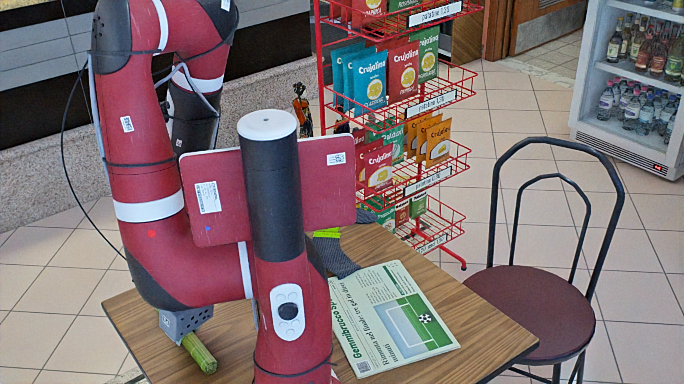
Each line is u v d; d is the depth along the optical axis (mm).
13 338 2673
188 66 1091
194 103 1131
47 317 2772
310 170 976
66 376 2493
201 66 1089
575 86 3417
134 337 1424
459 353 1357
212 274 1044
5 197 3235
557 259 2775
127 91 947
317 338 1092
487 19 4569
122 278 2975
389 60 2153
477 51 4677
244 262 1050
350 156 982
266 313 1047
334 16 2083
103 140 997
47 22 3044
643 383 2207
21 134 3192
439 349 1358
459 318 1443
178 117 1152
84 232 3288
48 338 2667
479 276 1992
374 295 1506
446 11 2029
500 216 3054
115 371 2507
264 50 3869
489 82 4361
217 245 1053
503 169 3411
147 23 944
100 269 3036
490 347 1368
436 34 2316
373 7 1992
